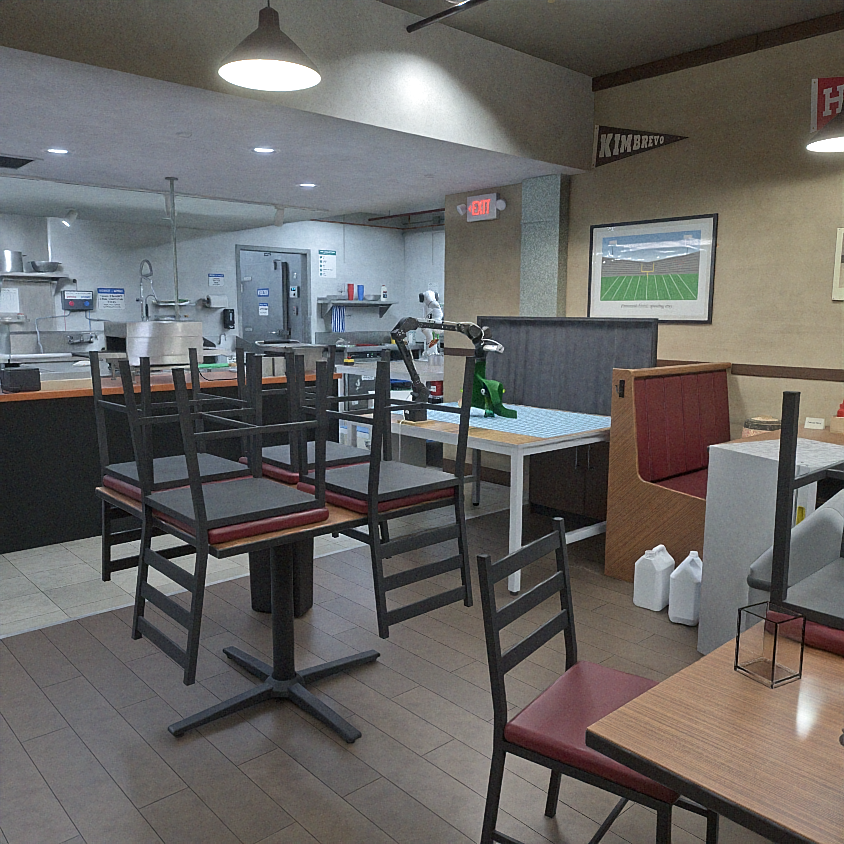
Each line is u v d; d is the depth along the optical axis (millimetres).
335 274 10150
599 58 4617
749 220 4339
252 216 7602
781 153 4175
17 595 3625
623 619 3377
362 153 4535
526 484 5783
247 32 3334
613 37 4263
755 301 4357
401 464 2699
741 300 4417
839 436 3785
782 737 1099
